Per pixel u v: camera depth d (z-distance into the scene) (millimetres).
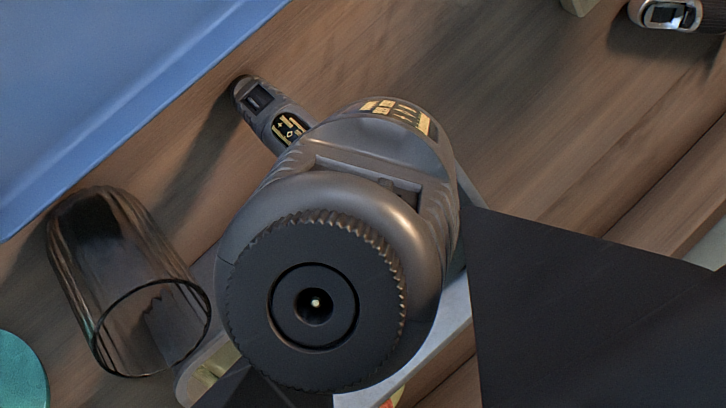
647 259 59
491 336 68
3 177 505
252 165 560
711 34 644
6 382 514
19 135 495
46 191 496
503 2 559
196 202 561
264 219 91
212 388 110
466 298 594
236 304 88
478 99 593
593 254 67
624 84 636
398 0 533
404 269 86
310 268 85
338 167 119
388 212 87
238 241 93
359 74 551
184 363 531
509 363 62
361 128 128
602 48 609
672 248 667
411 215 87
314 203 89
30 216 493
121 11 477
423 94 575
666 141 689
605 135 657
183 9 487
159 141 530
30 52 473
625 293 57
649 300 54
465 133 605
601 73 621
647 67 636
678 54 641
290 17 516
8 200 508
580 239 71
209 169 551
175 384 528
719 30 599
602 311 58
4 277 546
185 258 581
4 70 474
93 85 494
